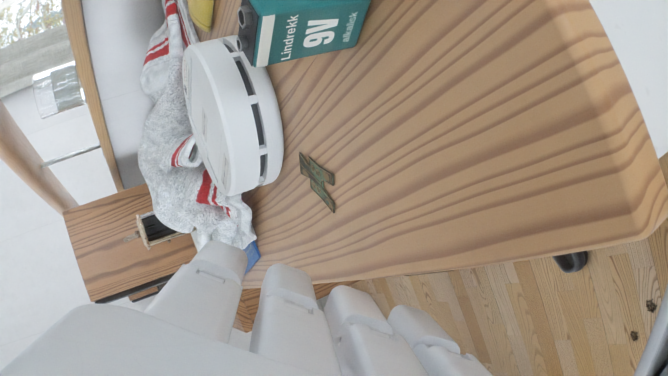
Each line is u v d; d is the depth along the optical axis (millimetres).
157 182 521
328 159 244
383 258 224
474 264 164
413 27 152
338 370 73
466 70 137
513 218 139
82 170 2291
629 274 890
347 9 164
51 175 1111
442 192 168
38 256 2103
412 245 197
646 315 859
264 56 164
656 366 535
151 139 496
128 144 947
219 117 264
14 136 736
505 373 1406
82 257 904
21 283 2031
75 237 907
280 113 283
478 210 153
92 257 913
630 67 122
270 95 272
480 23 125
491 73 129
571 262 1031
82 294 2156
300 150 273
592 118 102
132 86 694
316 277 319
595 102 100
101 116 709
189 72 304
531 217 132
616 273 925
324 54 212
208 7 334
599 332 1006
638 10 137
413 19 150
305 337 82
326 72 216
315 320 94
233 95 262
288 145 288
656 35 139
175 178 467
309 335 84
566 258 1042
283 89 268
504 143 133
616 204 103
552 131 115
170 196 493
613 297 946
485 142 140
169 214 497
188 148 378
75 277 2161
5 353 1895
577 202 114
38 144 2218
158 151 490
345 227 252
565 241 122
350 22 171
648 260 833
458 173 156
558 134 114
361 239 239
